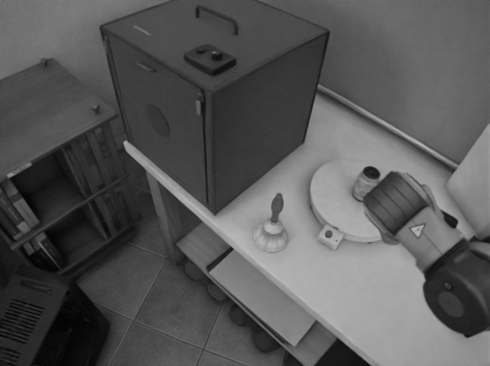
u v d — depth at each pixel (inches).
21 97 41.62
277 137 33.53
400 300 27.80
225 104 23.87
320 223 32.73
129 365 47.18
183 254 57.81
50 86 43.35
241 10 30.83
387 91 37.90
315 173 34.81
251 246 30.75
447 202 35.19
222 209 33.25
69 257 50.89
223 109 24.03
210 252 52.72
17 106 40.38
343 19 36.77
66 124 38.47
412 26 31.75
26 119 38.81
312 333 45.16
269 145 33.16
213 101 22.42
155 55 24.74
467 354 24.79
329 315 26.83
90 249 52.09
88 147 41.52
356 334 25.83
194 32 27.41
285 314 45.45
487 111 30.80
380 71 37.15
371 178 30.16
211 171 28.18
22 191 43.83
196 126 25.77
